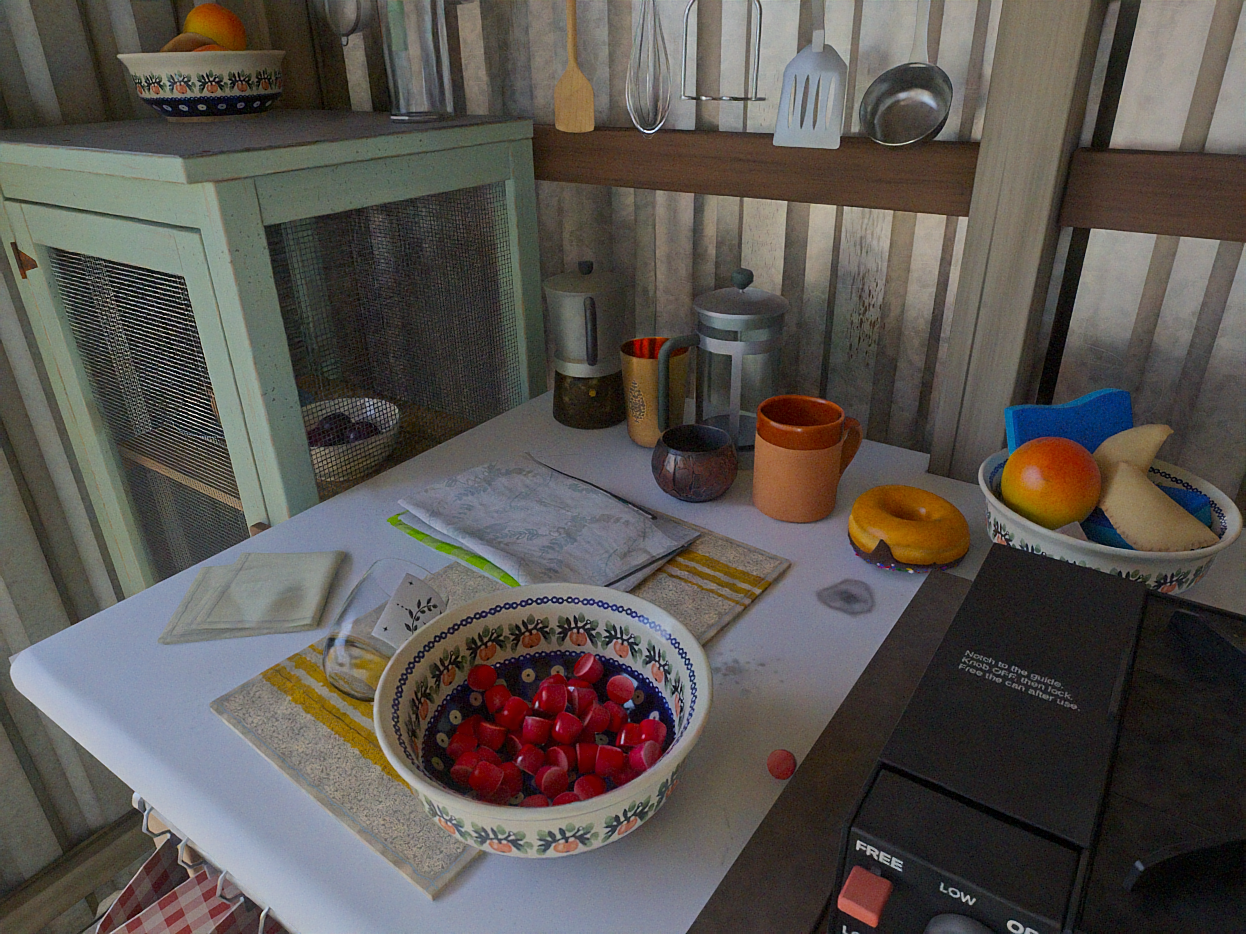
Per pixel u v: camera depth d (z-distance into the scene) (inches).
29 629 46.87
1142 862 13.20
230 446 34.04
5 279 41.86
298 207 30.69
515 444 38.40
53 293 38.81
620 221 43.97
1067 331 33.41
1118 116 29.72
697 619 26.14
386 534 31.38
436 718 20.65
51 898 49.76
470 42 45.15
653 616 21.51
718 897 16.78
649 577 28.27
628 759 19.50
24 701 48.50
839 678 23.84
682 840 19.02
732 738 21.83
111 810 53.69
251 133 33.49
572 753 19.91
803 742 21.66
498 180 38.86
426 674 20.44
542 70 43.28
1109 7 29.46
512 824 16.41
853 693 22.03
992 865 13.75
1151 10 28.06
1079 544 24.48
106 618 26.90
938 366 36.91
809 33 35.07
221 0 47.26
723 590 27.52
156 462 43.21
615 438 38.83
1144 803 14.95
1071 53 26.89
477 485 33.30
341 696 23.24
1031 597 20.26
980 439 33.45
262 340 30.62
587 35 40.52
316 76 51.29
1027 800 14.81
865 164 33.69
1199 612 19.95
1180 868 13.32
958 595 25.88
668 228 42.06
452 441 38.81
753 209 39.07
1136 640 19.25
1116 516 25.78
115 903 23.70
